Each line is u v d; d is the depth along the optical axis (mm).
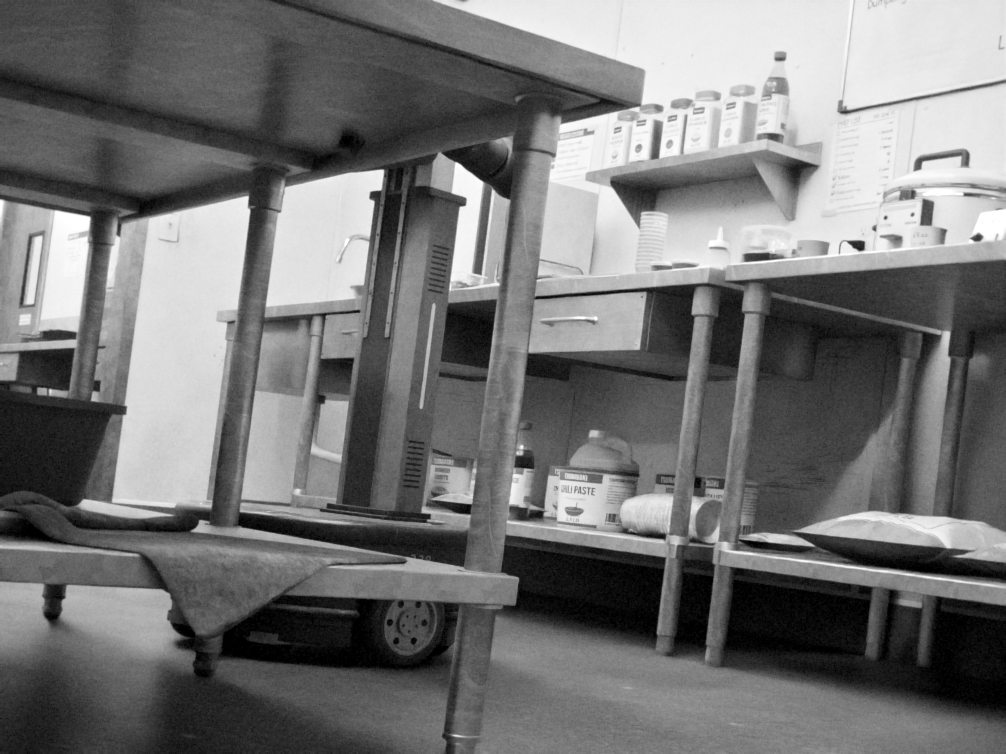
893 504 3531
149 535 1602
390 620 2463
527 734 1937
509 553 4845
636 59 4629
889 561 2892
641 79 1624
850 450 3750
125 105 1999
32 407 2210
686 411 3160
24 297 9424
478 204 5250
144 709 1832
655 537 3450
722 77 4300
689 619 4133
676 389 4301
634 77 1618
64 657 2212
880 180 3772
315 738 1752
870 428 3702
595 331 3409
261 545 1630
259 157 2131
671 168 4152
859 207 3818
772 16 4162
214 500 2167
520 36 1529
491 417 1630
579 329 3458
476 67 1560
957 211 2968
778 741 2098
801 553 3437
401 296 2682
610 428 4519
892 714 2538
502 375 1629
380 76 1726
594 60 1586
